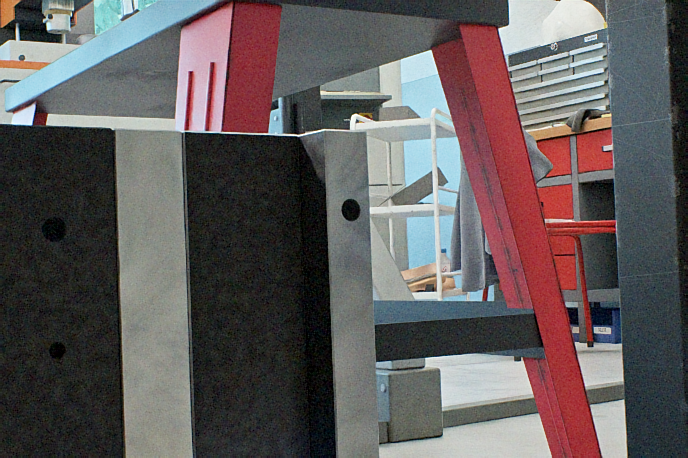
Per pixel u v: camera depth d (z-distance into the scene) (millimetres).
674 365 562
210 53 1037
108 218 539
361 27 1146
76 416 526
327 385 580
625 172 589
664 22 565
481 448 1993
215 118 1003
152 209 552
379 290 2164
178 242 558
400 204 4503
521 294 1215
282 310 589
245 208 580
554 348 1148
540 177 3641
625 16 587
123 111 1663
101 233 537
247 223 580
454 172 6083
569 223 3771
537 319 1142
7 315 511
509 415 2373
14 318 512
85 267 532
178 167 560
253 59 1015
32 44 4748
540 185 4585
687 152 563
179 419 554
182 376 556
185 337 558
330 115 5163
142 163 550
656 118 570
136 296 545
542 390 1217
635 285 584
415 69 6377
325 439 582
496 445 2020
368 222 591
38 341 518
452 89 1247
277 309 587
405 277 4454
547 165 3699
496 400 2390
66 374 524
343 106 5182
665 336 567
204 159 568
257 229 583
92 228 534
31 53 4743
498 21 1158
